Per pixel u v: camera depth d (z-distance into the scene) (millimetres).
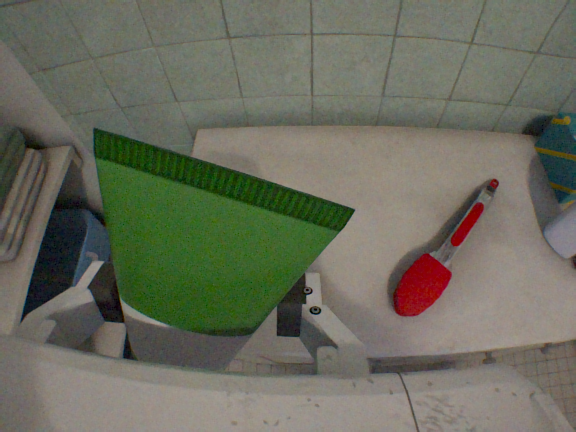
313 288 109
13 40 371
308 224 80
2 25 350
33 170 526
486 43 376
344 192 458
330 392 68
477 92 456
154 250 79
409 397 66
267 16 374
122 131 571
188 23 380
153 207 75
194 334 94
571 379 983
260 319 97
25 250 492
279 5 360
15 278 467
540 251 396
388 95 482
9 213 464
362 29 384
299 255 83
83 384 64
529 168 459
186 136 586
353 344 88
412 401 65
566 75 395
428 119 521
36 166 533
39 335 81
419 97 480
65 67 427
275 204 76
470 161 471
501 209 430
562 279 374
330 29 388
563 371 1001
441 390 67
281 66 445
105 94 486
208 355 103
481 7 331
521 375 69
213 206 76
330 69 446
